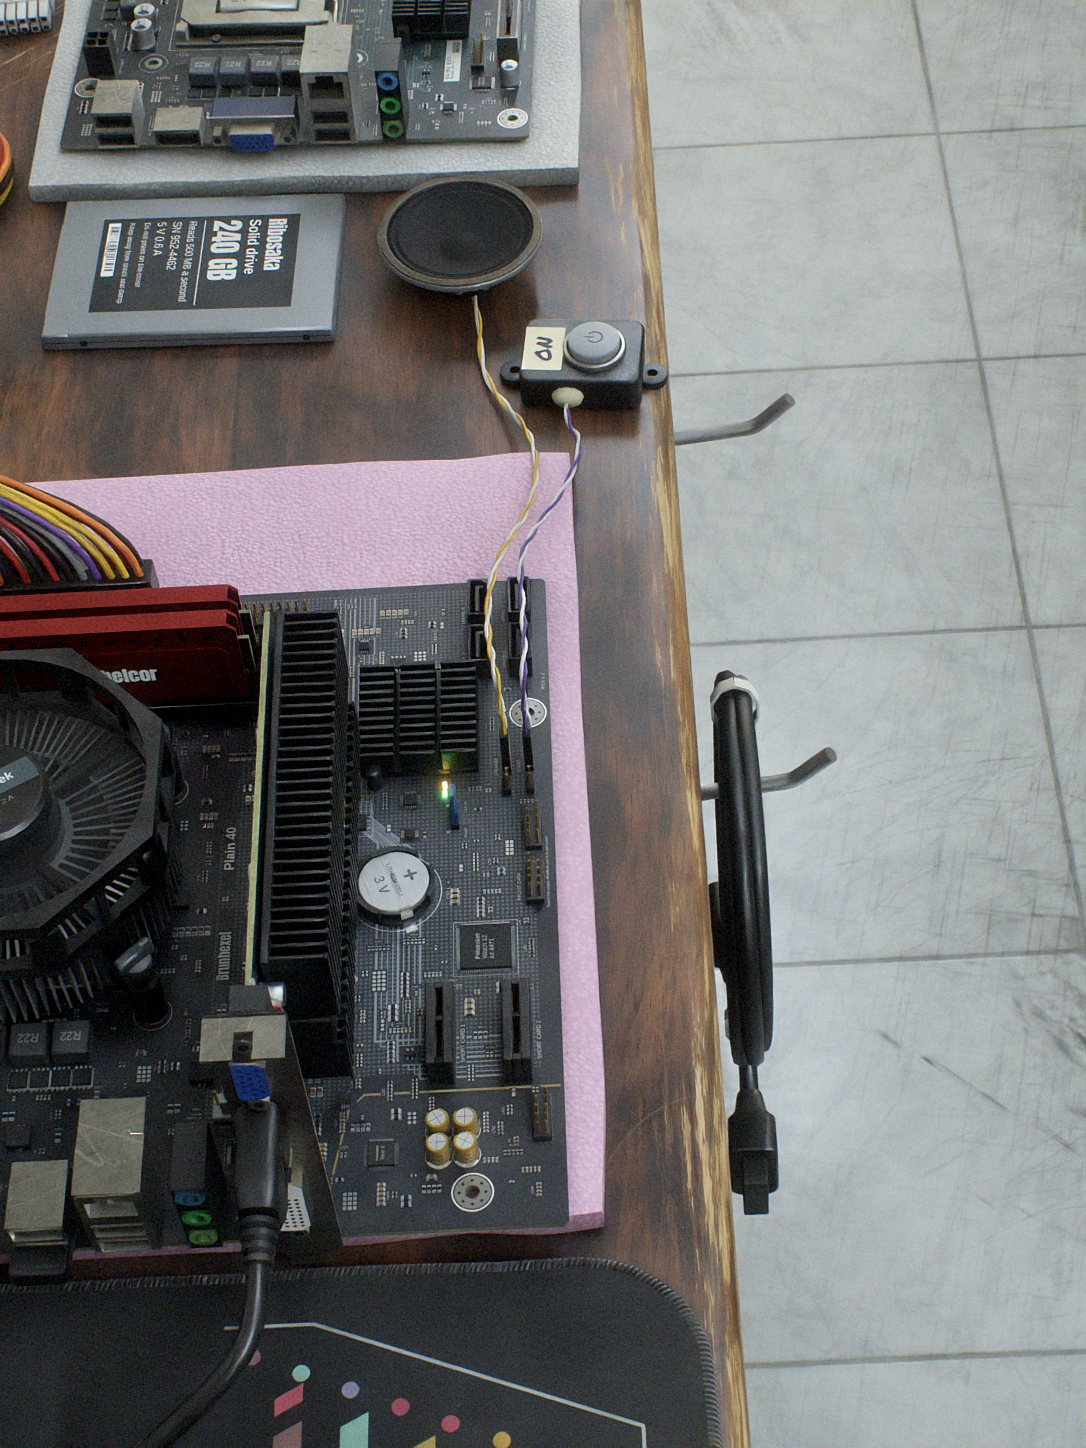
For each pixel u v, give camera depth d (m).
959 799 1.891
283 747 0.655
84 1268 0.659
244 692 0.740
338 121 0.905
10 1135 0.664
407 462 0.816
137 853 0.654
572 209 0.904
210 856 0.719
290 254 0.886
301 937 0.617
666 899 0.720
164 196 0.917
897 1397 1.608
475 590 0.765
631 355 0.838
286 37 0.950
